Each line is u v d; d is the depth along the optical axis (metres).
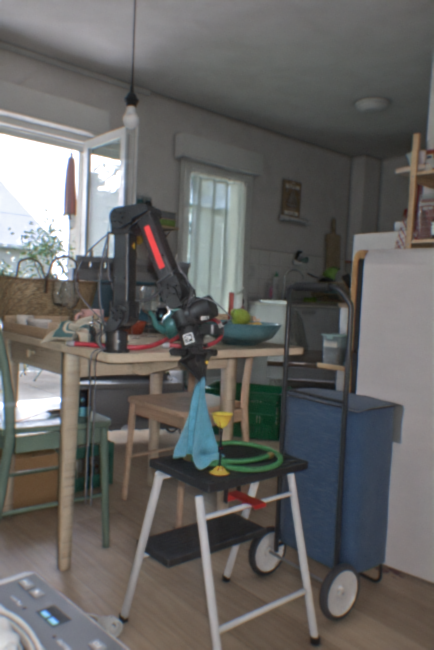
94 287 2.505
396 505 1.950
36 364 1.996
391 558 1.965
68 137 4.495
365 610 1.690
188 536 1.583
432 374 1.864
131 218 1.502
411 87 4.596
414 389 1.904
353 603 1.659
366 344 2.016
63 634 0.692
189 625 1.570
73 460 1.831
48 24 3.801
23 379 5.606
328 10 3.445
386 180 6.866
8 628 0.653
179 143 5.115
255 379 5.810
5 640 0.629
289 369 5.523
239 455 1.572
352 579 1.660
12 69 4.184
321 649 1.492
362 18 3.524
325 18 3.543
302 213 6.352
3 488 1.779
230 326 1.915
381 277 1.977
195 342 1.458
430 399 1.869
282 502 1.869
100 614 1.604
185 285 1.522
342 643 1.523
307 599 1.526
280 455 1.541
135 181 4.106
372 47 3.912
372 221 6.887
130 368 1.954
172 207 5.196
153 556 1.491
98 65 4.440
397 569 1.951
